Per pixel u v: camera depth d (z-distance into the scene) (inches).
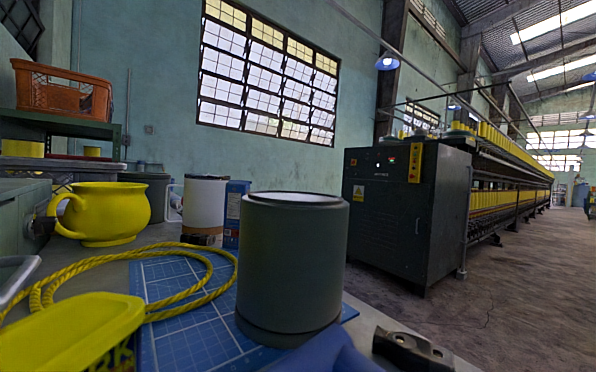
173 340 6.67
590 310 70.39
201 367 5.83
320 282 6.75
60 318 4.62
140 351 5.13
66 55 97.40
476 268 99.12
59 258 11.79
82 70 107.63
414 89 320.97
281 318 6.54
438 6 354.00
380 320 8.40
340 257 7.31
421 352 6.13
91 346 3.98
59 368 3.54
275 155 179.71
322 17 202.02
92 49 109.35
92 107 47.24
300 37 190.38
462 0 369.19
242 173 162.83
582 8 394.09
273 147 178.06
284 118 186.90
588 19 419.98
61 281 9.28
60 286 9.25
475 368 6.50
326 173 217.96
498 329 58.21
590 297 78.99
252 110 168.23
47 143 70.96
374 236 84.29
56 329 4.32
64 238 14.73
